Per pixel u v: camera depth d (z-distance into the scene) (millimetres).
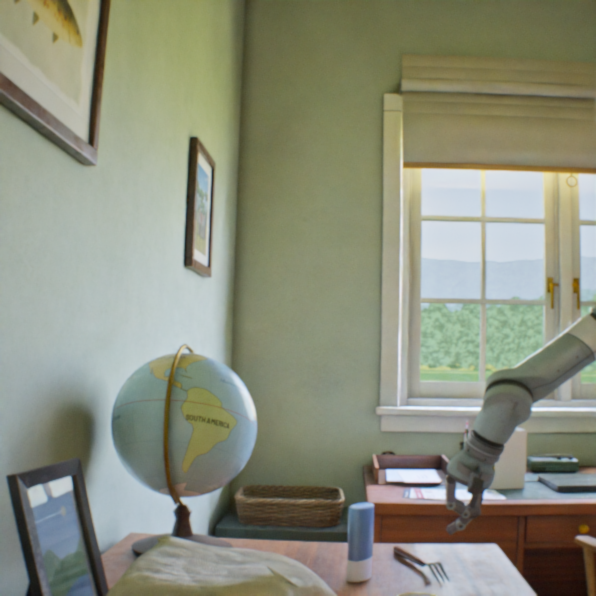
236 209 2931
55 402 1129
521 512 2061
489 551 1353
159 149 1727
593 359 1134
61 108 1086
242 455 1275
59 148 1119
